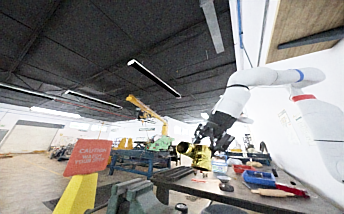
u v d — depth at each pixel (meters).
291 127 1.058
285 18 0.370
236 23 1.956
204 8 1.842
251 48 1.745
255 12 1.212
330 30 0.397
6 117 8.422
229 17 2.375
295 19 0.373
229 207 0.396
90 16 2.417
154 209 0.396
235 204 0.689
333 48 0.473
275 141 1.758
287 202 0.651
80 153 0.694
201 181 0.962
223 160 2.357
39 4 2.245
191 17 2.388
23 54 3.526
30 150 8.966
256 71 0.308
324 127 0.363
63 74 4.554
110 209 0.446
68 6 2.264
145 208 0.391
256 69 0.311
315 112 0.385
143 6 2.212
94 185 0.687
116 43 3.055
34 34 2.698
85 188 0.643
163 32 2.734
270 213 0.609
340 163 0.329
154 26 2.591
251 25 1.458
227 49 3.139
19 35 2.922
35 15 2.445
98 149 0.795
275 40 0.448
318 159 0.775
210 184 0.911
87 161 0.721
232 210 0.386
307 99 0.421
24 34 2.895
